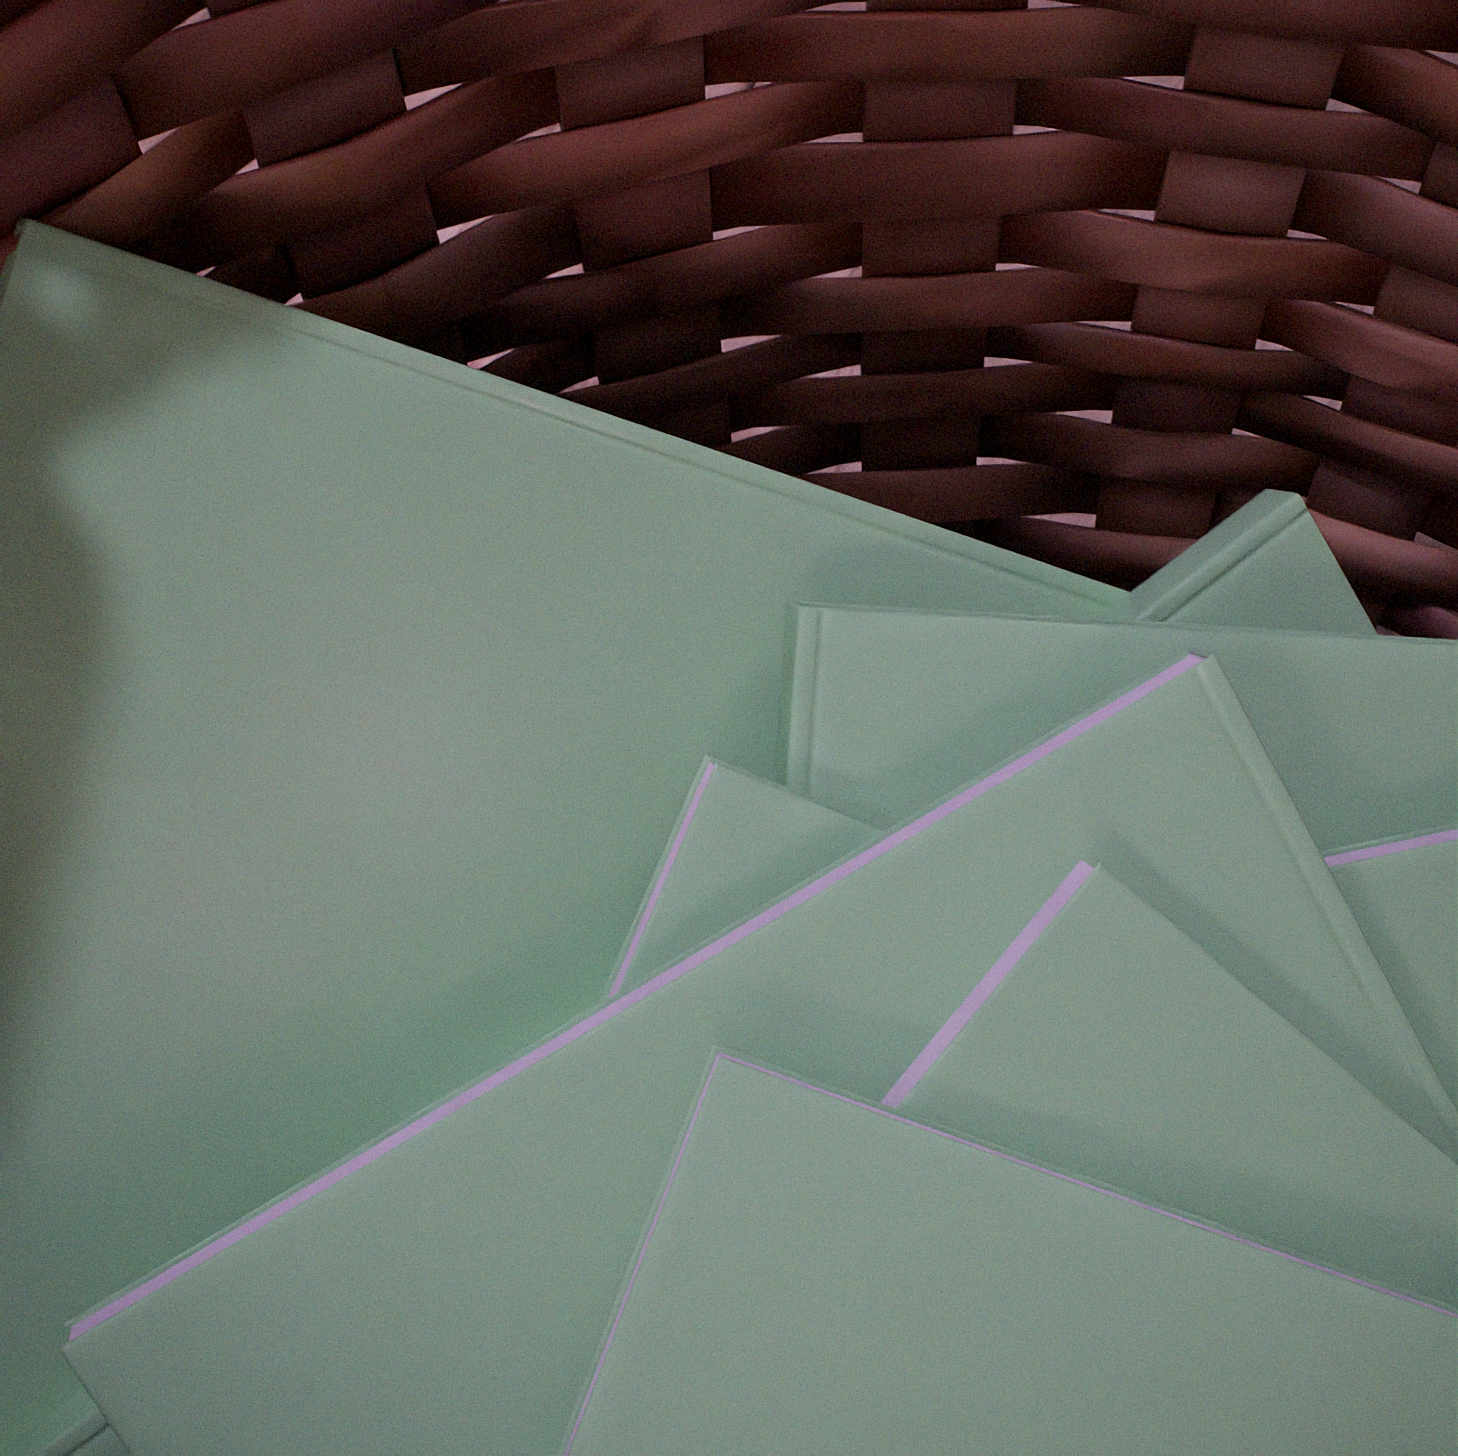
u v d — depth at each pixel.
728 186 0.430
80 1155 0.378
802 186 0.431
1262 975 0.370
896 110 0.417
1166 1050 0.359
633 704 0.393
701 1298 0.345
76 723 0.368
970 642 0.385
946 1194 0.347
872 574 0.402
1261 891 0.368
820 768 0.384
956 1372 0.348
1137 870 0.365
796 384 0.473
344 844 0.383
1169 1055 0.359
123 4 0.347
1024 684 0.387
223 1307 0.353
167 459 0.366
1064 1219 0.348
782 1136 0.344
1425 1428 0.354
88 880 0.372
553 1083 0.356
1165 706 0.363
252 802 0.377
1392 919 0.381
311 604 0.376
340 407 0.373
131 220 0.375
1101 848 0.364
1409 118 0.408
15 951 0.370
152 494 0.366
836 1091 0.354
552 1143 0.357
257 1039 0.383
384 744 0.382
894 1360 0.348
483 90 0.392
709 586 0.394
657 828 0.397
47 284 0.357
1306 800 0.396
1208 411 0.477
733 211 0.435
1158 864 0.365
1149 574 0.502
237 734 0.375
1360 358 0.458
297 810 0.380
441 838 0.387
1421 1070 0.375
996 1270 0.348
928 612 0.393
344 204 0.396
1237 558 0.411
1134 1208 0.349
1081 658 0.388
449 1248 0.357
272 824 0.379
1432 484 0.474
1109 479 0.492
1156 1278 0.350
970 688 0.386
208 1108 0.382
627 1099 0.358
